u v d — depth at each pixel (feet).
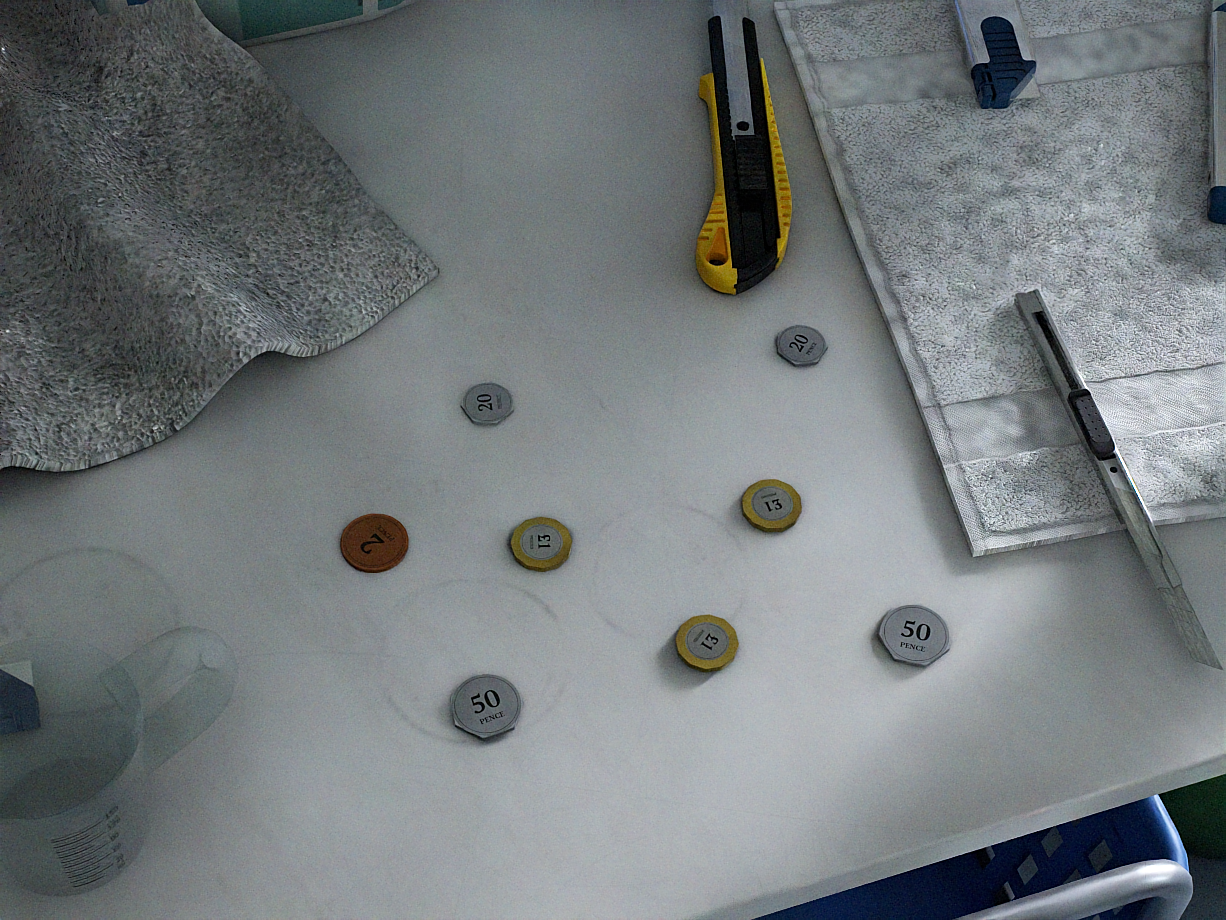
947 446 2.851
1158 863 3.457
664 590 2.730
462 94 3.207
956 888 5.227
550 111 3.192
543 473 2.826
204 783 2.561
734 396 2.905
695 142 3.165
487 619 2.698
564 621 2.700
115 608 2.693
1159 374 2.929
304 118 3.100
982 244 3.051
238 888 2.487
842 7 3.311
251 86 3.144
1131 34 3.296
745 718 2.630
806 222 3.084
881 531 2.789
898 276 3.014
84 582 2.713
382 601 2.709
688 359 2.939
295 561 2.739
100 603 2.696
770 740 2.614
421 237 3.048
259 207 3.051
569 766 2.586
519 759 2.590
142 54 3.152
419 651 2.670
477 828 2.538
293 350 2.883
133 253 2.893
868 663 2.678
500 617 2.701
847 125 3.172
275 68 3.226
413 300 2.983
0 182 3.055
